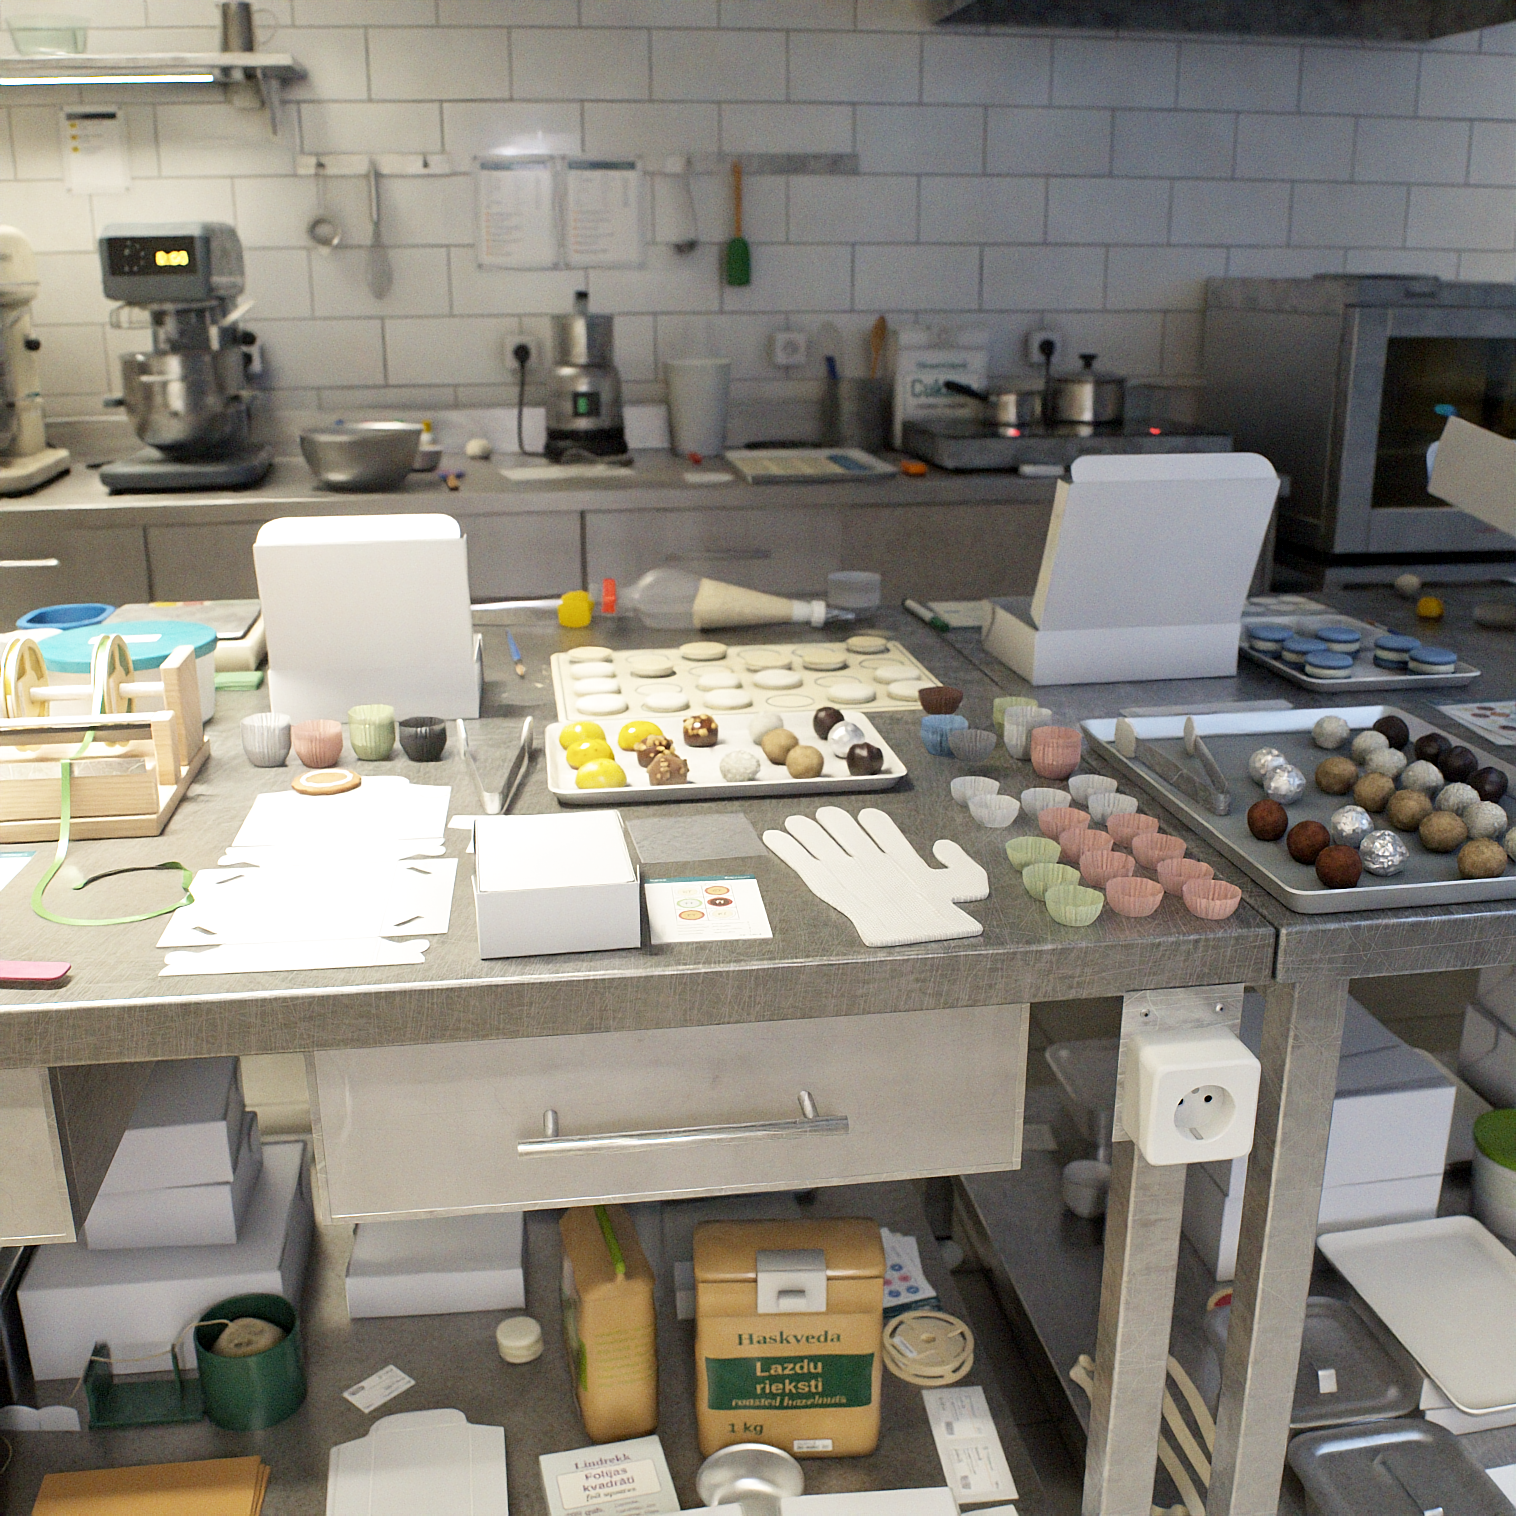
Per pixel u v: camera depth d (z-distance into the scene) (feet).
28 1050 2.895
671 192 11.294
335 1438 4.823
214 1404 4.839
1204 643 5.114
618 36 10.933
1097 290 11.935
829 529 9.947
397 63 10.781
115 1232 5.153
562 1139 3.072
